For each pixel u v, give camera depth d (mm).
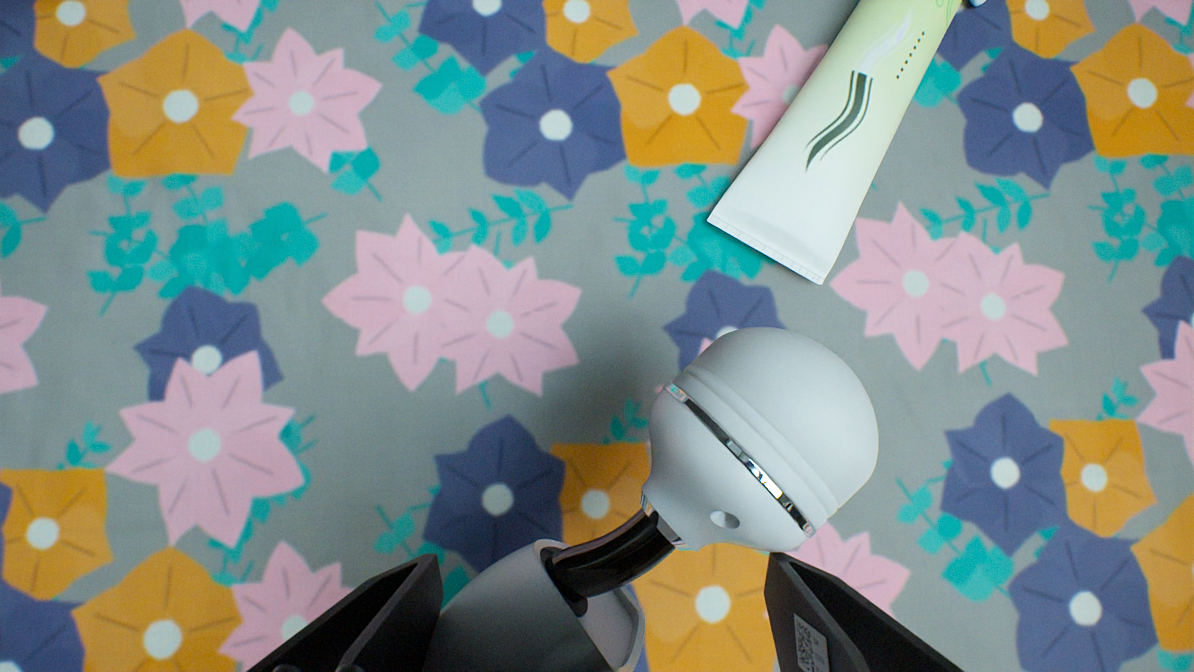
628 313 228
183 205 223
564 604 109
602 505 220
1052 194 243
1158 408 236
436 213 228
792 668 107
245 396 217
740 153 237
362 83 232
